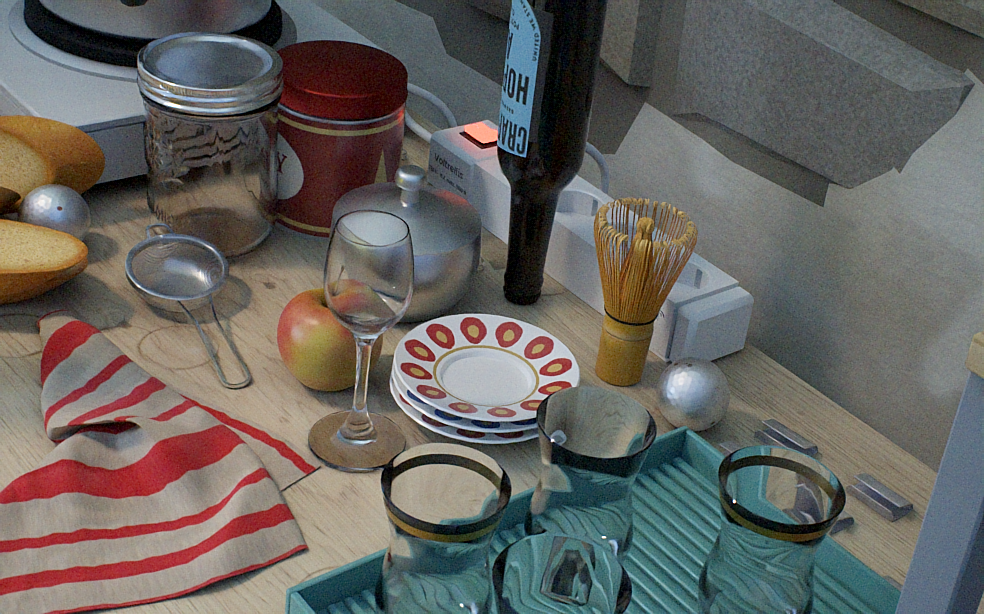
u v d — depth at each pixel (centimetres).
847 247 100.0
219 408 85.7
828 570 79.1
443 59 132.8
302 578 75.0
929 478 88.1
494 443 83.4
